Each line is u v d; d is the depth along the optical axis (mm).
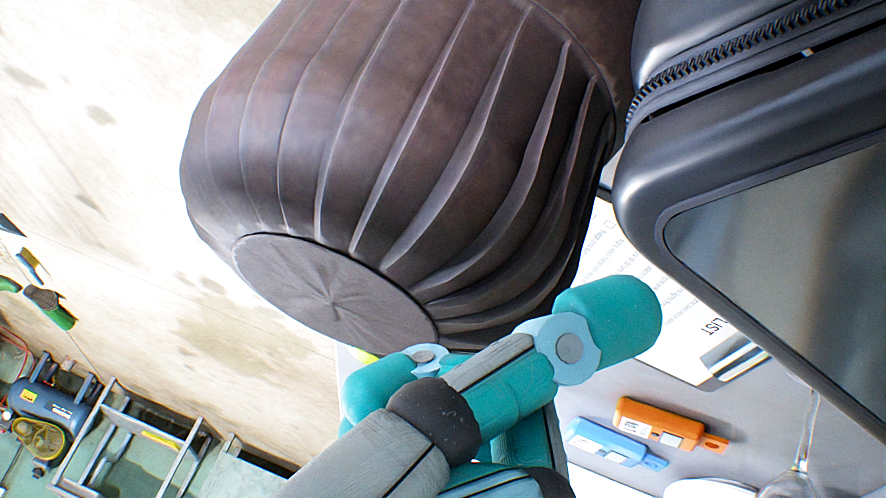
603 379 917
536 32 397
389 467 188
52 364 6798
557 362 211
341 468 188
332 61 368
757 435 887
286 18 406
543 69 394
